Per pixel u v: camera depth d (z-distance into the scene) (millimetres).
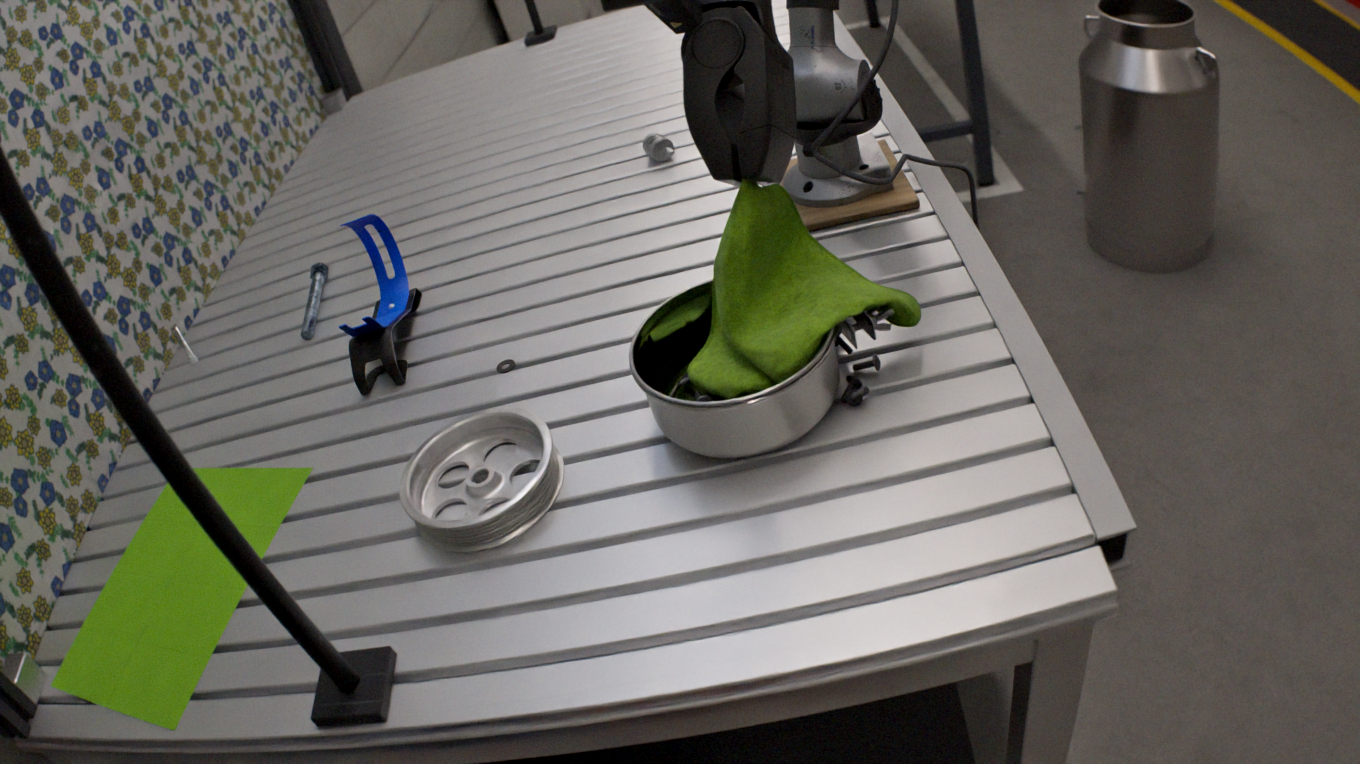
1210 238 1885
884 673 546
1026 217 2205
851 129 874
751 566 624
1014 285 2014
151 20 1107
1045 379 679
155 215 1093
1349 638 1125
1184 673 1207
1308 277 1764
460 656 614
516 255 1025
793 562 610
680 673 564
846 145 901
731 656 564
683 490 686
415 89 1654
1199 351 1701
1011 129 2566
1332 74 2435
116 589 757
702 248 935
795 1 852
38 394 810
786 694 553
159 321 1073
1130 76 1664
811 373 654
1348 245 1802
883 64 3129
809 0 845
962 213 877
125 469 929
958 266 818
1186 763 1095
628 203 1050
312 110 1646
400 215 1203
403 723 579
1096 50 1740
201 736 600
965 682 1325
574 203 1086
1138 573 1371
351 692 593
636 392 787
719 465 696
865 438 685
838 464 666
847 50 1269
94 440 897
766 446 677
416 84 1679
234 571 737
